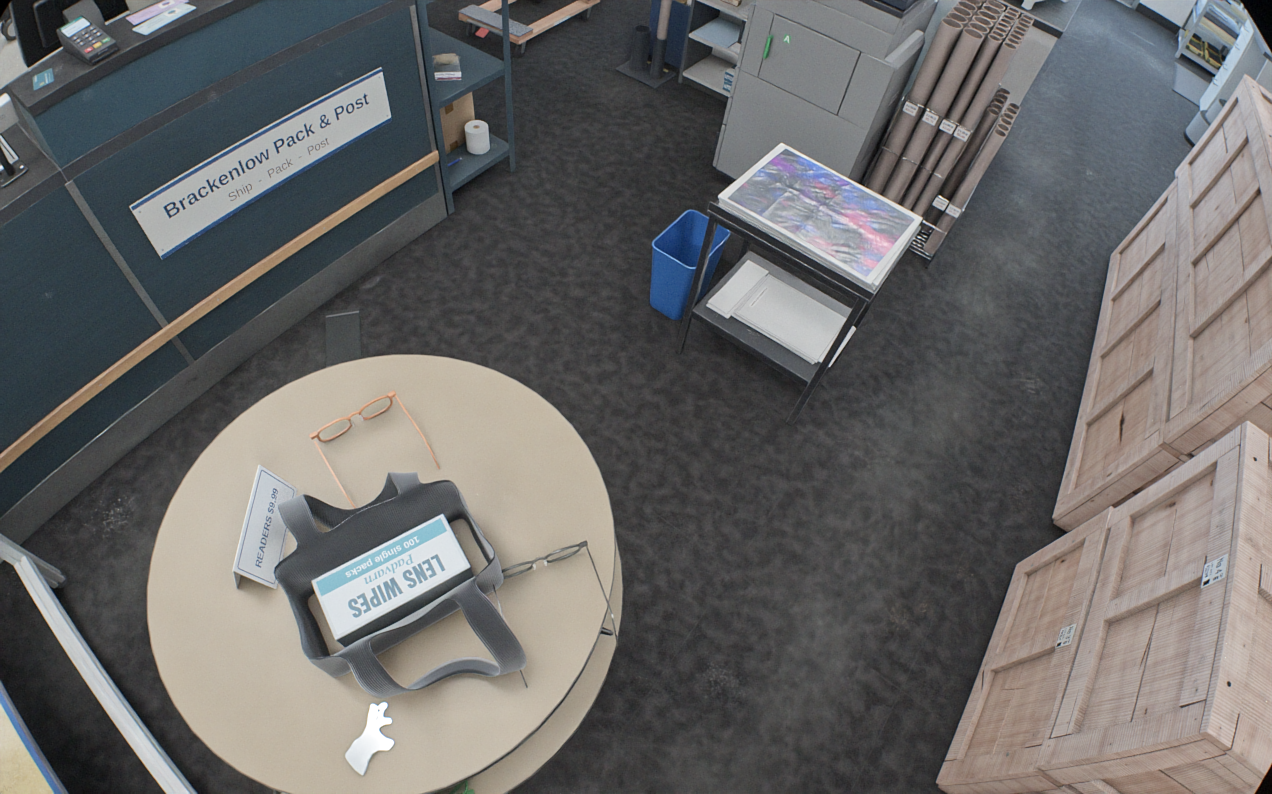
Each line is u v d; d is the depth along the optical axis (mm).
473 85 2398
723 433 2243
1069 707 1296
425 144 2362
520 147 3022
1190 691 967
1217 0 4333
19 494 1681
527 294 2513
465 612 722
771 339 2161
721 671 1802
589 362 2359
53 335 1554
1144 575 1354
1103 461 2044
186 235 1747
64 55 1317
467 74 2424
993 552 2085
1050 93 3989
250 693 747
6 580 1695
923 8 2229
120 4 1536
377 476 925
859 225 1824
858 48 2191
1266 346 1391
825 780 1663
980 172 2453
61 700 1545
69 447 1767
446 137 2676
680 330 2313
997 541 2109
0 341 1425
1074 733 1233
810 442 2257
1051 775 1258
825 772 1674
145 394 1920
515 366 2317
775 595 1940
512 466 955
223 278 1947
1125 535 1510
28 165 1354
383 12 1874
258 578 794
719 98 3415
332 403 985
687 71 3426
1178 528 1326
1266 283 1529
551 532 904
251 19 1551
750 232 1808
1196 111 4298
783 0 2235
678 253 2534
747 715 1742
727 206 1839
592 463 971
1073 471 2191
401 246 2572
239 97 1653
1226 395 1493
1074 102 3972
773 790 1640
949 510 2159
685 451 2188
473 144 2718
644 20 3861
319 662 689
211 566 827
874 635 1897
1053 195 3293
